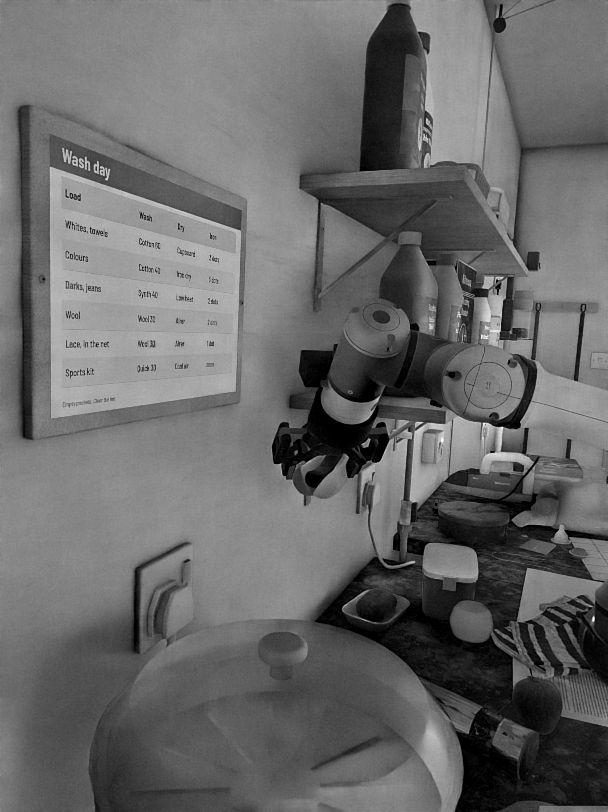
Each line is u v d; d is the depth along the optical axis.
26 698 0.467
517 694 0.776
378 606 1.024
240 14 0.651
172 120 0.563
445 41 1.513
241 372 0.703
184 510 0.642
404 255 0.898
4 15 0.395
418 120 0.820
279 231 0.782
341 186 0.800
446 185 0.766
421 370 0.595
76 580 0.505
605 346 3.328
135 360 0.528
